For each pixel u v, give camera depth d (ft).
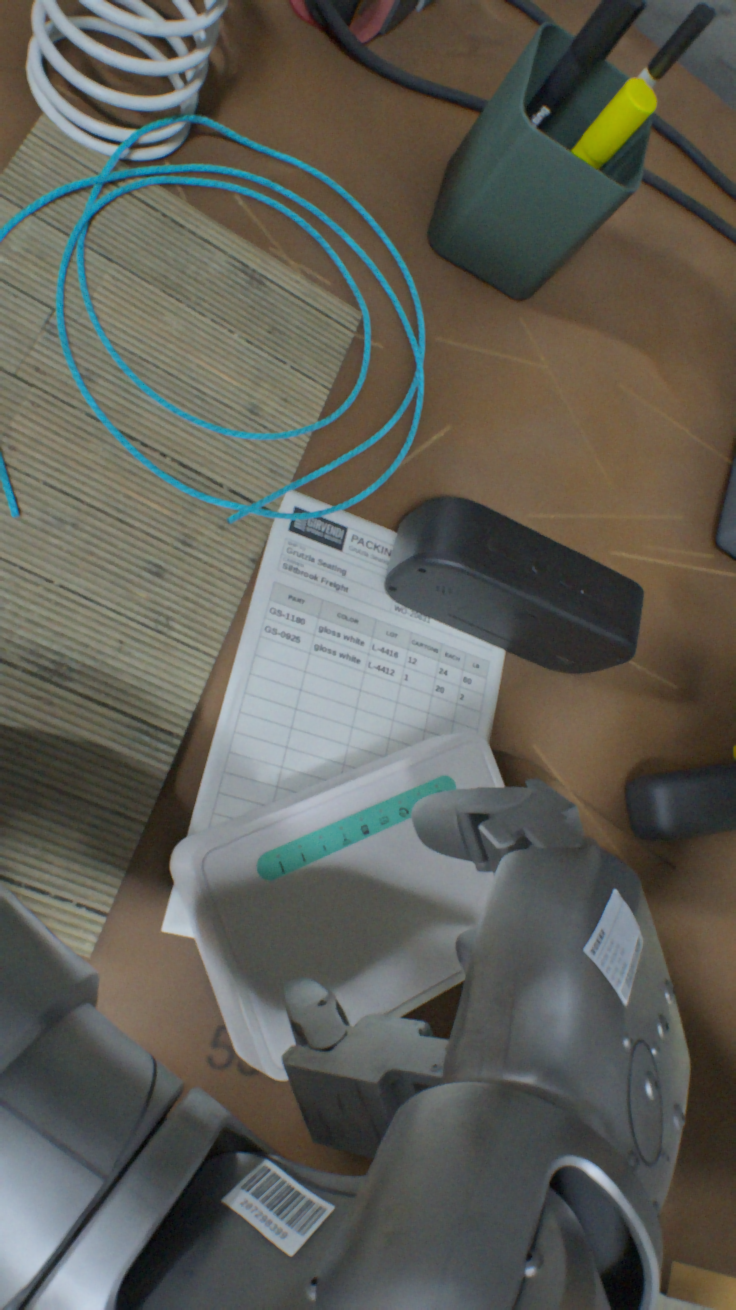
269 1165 0.564
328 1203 0.534
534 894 0.704
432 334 1.586
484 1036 0.618
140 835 1.179
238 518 1.328
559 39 1.428
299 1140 1.195
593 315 1.774
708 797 1.484
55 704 1.168
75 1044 0.547
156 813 1.205
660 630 1.672
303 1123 1.202
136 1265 0.518
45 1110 0.506
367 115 1.630
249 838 1.128
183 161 1.439
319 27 1.619
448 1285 0.433
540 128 1.492
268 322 1.431
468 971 0.677
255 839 1.131
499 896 0.724
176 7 1.498
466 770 1.285
